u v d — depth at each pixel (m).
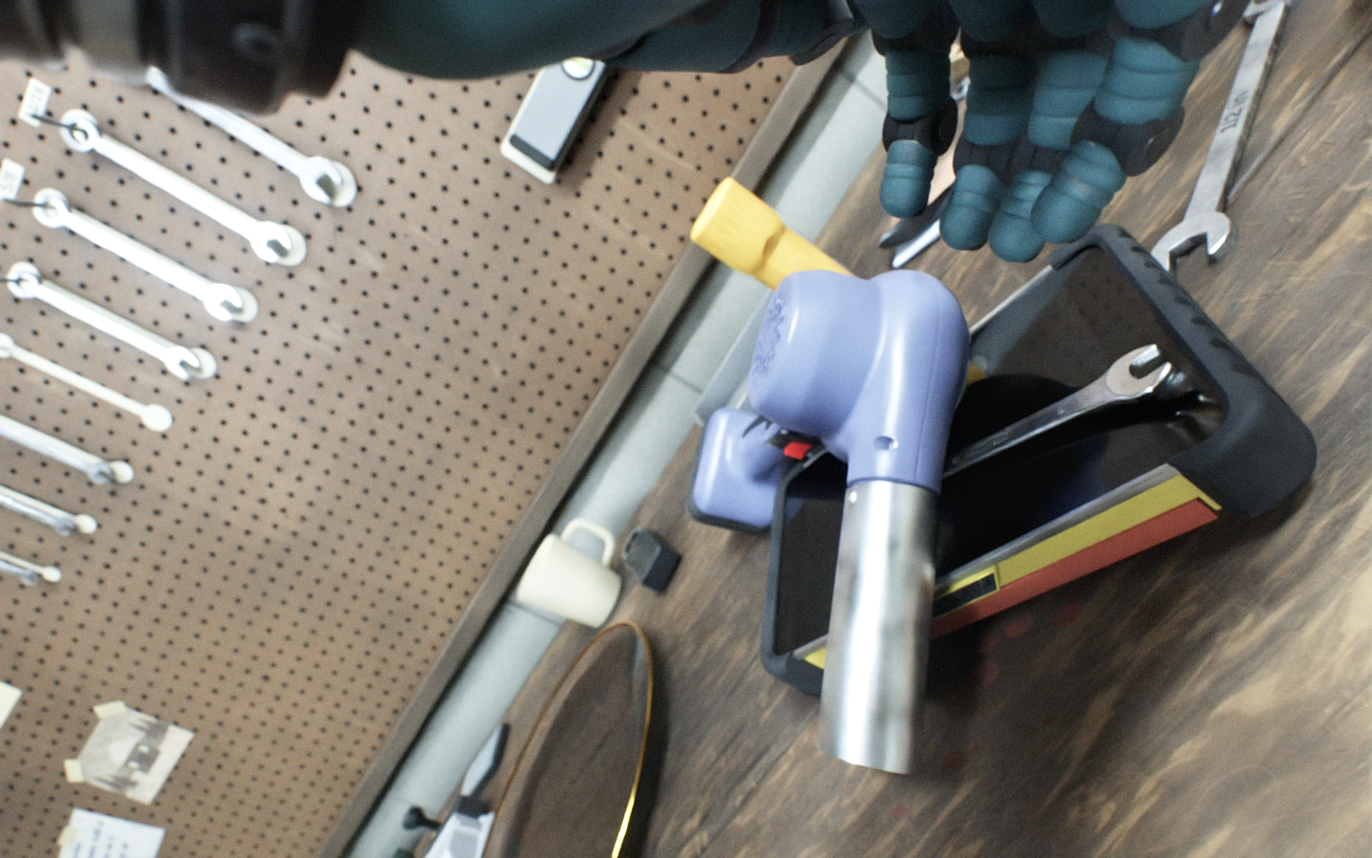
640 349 0.736
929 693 0.248
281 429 0.727
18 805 0.851
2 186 0.617
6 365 0.670
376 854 0.974
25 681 0.793
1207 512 0.179
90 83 0.598
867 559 0.211
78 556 0.748
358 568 0.796
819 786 0.275
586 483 0.812
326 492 0.758
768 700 0.343
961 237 0.156
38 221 0.631
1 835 0.864
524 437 0.765
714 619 0.454
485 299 0.706
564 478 0.778
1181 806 0.159
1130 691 0.184
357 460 0.750
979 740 0.219
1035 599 0.228
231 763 0.869
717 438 0.416
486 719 0.915
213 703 0.835
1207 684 0.168
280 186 0.646
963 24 0.130
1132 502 0.182
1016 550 0.204
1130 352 0.194
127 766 0.850
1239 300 0.217
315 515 0.766
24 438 0.680
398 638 0.836
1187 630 0.179
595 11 0.053
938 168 0.496
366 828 0.955
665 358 0.770
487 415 0.751
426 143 0.649
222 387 0.704
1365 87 0.217
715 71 0.125
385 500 0.770
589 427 0.760
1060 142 0.127
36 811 0.858
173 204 0.640
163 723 0.835
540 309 0.717
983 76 0.137
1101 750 0.183
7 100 0.595
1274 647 0.159
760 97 0.672
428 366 0.723
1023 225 0.136
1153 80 0.099
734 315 0.762
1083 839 0.175
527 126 0.632
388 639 0.835
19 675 0.789
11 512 0.722
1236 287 0.221
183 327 0.679
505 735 0.815
